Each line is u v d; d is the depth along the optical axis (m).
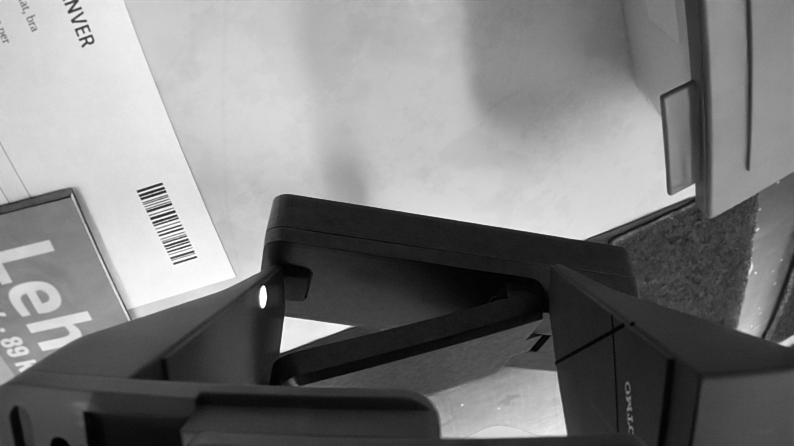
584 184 0.260
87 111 0.182
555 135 0.239
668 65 0.189
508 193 0.252
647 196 0.276
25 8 0.157
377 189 0.233
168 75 0.184
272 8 0.180
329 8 0.185
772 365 0.079
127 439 0.079
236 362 0.121
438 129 0.223
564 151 0.246
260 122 0.203
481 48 0.207
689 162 0.186
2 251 0.197
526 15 0.203
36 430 0.077
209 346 0.107
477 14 0.199
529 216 0.263
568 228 0.275
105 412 0.076
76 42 0.168
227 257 0.234
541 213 0.264
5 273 0.203
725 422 0.079
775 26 0.152
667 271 0.300
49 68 0.170
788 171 0.196
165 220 0.215
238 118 0.200
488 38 0.205
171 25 0.175
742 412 0.079
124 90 0.182
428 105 0.216
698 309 0.329
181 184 0.208
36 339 0.226
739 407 0.079
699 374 0.079
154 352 0.092
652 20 0.183
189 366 0.099
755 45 0.154
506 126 0.231
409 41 0.199
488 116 0.226
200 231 0.222
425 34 0.199
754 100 0.167
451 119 0.222
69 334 0.229
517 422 0.372
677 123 0.174
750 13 0.147
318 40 0.191
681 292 0.315
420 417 0.074
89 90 0.178
